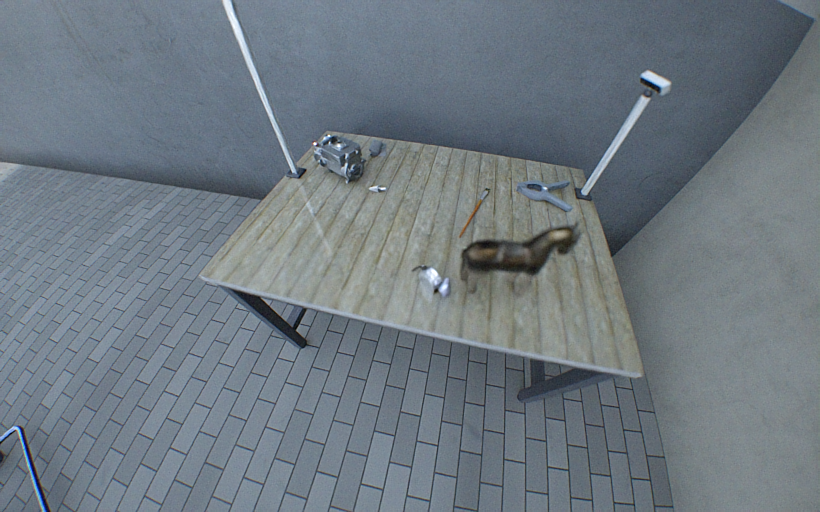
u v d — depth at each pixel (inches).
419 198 36.83
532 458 41.10
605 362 23.12
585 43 34.65
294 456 40.29
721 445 31.54
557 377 34.30
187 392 45.14
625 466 39.97
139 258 63.76
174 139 65.48
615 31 32.63
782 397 25.27
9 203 76.54
